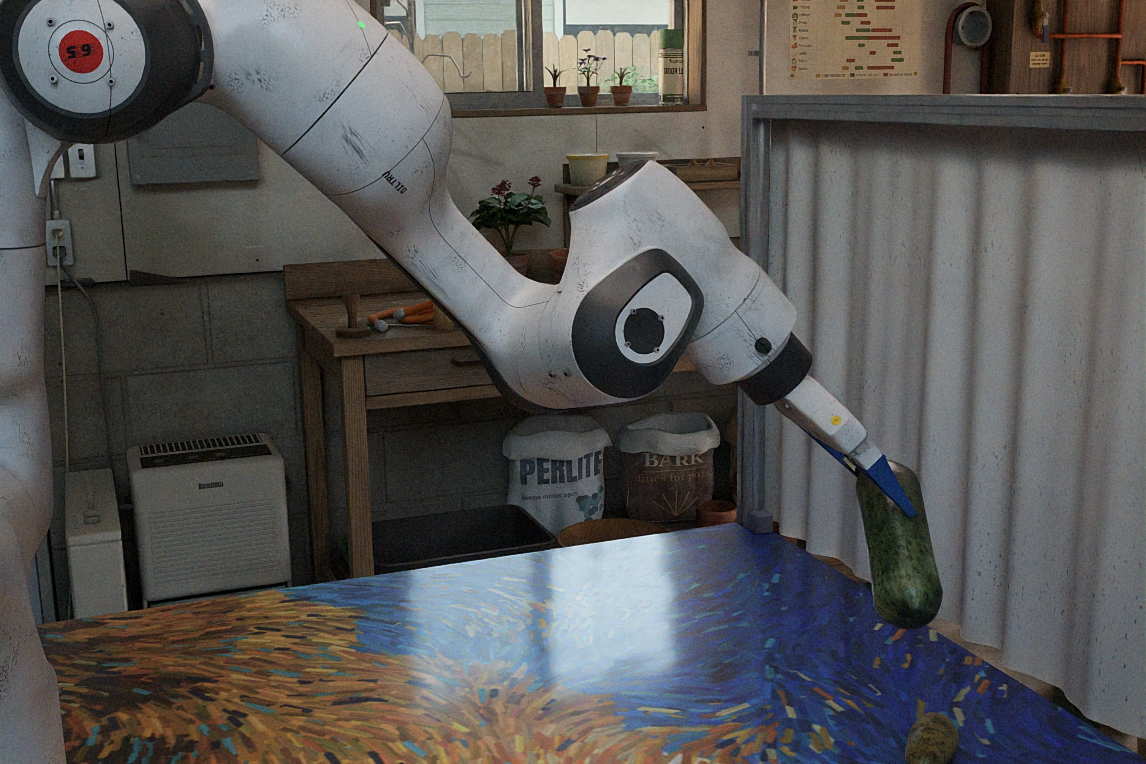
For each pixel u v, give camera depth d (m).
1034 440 1.377
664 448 3.397
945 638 1.525
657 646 1.517
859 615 1.594
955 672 1.437
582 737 1.308
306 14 0.817
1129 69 3.922
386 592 1.693
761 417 1.882
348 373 2.691
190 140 3.055
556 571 1.756
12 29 0.728
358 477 2.744
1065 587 1.371
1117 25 3.859
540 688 1.416
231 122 3.079
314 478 3.253
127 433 3.150
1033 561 1.402
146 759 1.280
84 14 0.729
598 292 0.919
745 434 1.884
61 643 1.553
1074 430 1.333
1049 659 1.402
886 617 1.035
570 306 0.925
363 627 1.584
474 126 3.395
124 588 2.695
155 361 3.135
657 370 0.926
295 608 1.646
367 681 1.440
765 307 0.982
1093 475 1.299
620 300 0.912
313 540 3.285
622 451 3.428
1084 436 1.315
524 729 1.326
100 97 0.743
